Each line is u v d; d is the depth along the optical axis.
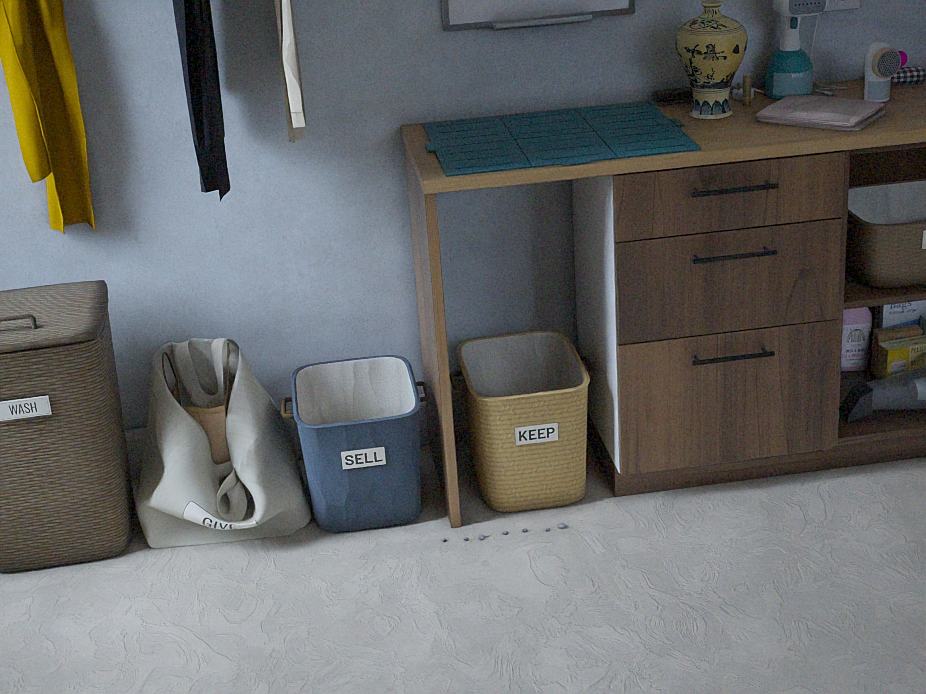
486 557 3.271
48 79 3.307
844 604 3.012
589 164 3.072
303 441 3.314
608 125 3.327
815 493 3.436
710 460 3.403
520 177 3.060
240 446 3.351
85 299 3.291
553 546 3.295
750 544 3.249
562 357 3.606
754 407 3.364
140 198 3.451
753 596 3.061
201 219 3.492
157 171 3.431
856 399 3.509
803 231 3.205
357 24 3.362
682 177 3.114
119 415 3.389
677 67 3.512
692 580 3.131
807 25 3.517
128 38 3.301
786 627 2.952
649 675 2.836
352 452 3.307
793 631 2.938
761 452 3.415
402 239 3.585
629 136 3.231
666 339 3.267
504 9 3.384
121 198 3.444
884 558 3.161
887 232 3.287
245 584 3.233
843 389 3.694
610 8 3.419
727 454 3.404
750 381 3.335
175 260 3.523
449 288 3.654
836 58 3.560
